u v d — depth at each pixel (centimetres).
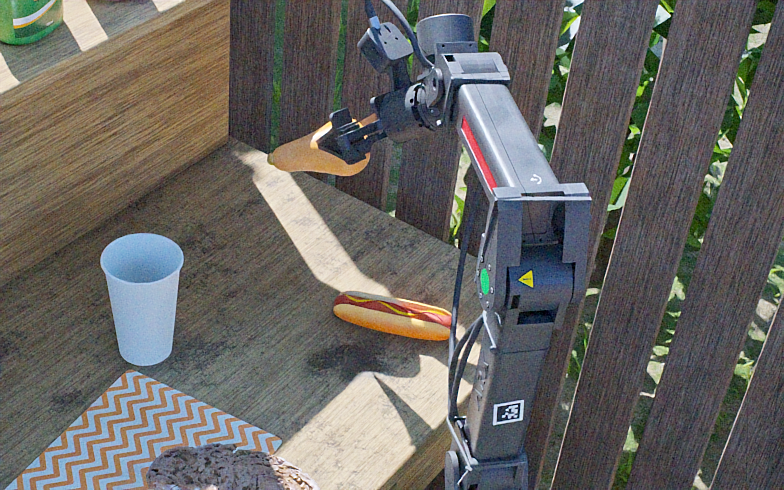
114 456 133.8
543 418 194.8
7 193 147.2
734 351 167.2
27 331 147.8
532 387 121.4
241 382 144.3
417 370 148.3
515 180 112.2
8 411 137.8
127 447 134.9
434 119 136.2
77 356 145.3
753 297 161.3
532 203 111.1
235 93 200.2
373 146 188.3
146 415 138.8
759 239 156.7
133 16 134.5
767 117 148.1
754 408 170.0
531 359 118.6
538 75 164.3
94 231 163.3
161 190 171.5
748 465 175.4
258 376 145.3
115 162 161.8
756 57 245.7
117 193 164.9
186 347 148.0
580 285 113.1
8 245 151.2
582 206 110.6
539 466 200.7
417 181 186.2
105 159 159.8
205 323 151.5
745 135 150.9
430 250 166.3
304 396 143.4
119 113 158.2
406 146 184.1
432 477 154.9
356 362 148.3
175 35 161.0
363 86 183.6
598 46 157.0
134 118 161.2
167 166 171.7
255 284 157.9
